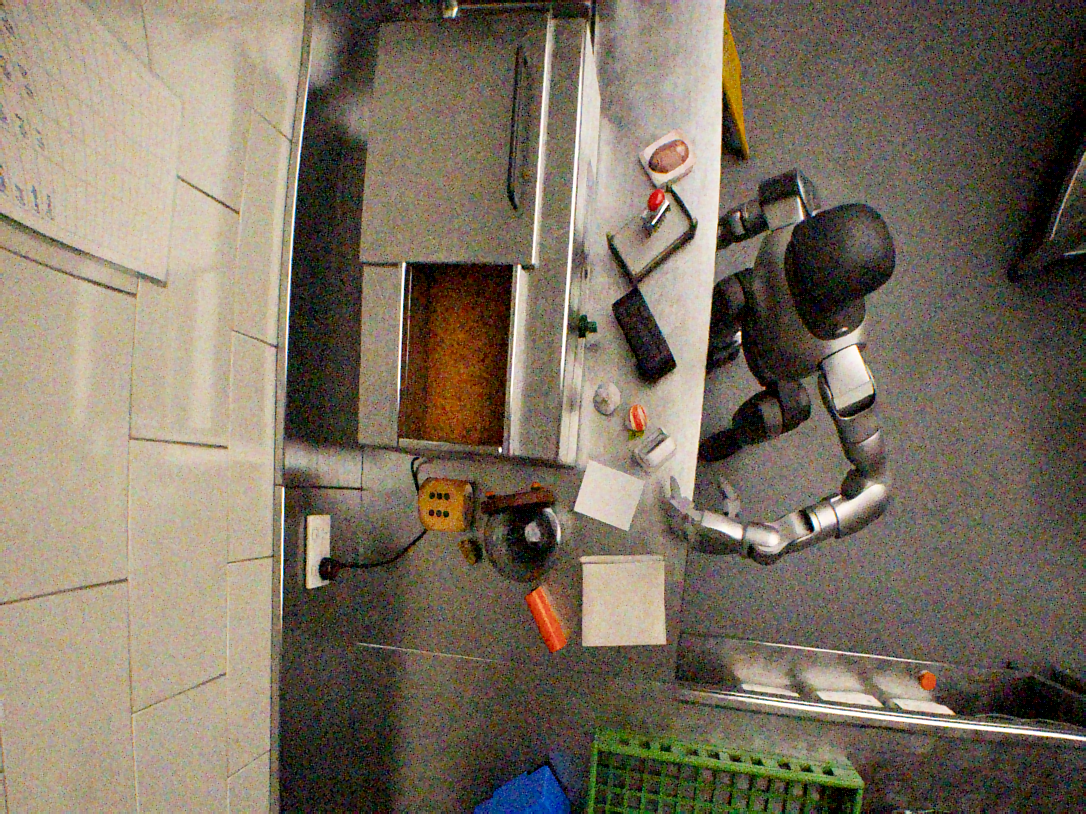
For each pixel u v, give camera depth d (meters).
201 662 0.939
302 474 1.131
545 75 0.937
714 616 2.144
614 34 1.163
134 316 0.737
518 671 1.353
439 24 0.953
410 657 1.394
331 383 1.203
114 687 0.771
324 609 1.254
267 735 1.133
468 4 1.196
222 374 0.924
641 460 1.232
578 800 1.363
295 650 1.161
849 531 1.093
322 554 1.205
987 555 1.958
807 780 1.173
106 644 0.753
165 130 0.724
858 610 2.058
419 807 1.433
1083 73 1.773
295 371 1.079
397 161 0.994
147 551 0.811
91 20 0.635
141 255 0.725
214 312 0.888
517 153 0.960
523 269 0.993
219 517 0.951
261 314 1.000
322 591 1.240
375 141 0.996
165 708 0.870
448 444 1.017
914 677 1.890
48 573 0.655
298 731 1.198
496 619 1.348
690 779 1.305
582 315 1.156
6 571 0.598
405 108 0.981
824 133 1.892
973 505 1.950
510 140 0.918
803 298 0.907
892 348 1.943
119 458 0.746
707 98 1.149
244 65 0.852
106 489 0.731
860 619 2.060
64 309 0.630
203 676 0.946
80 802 0.720
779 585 2.095
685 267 1.199
